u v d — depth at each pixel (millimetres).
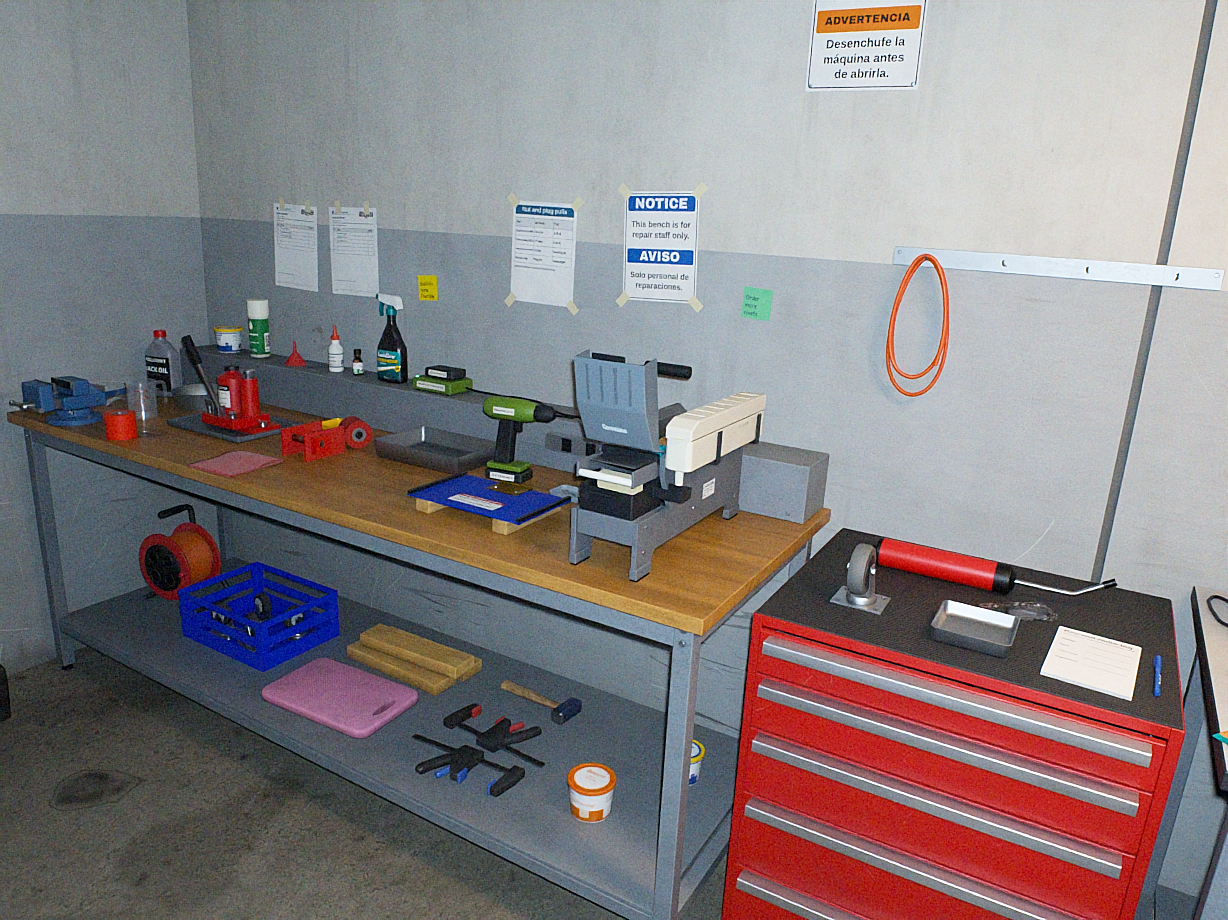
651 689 2541
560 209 2351
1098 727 1349
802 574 1821
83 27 2663
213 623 2649
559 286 2406
